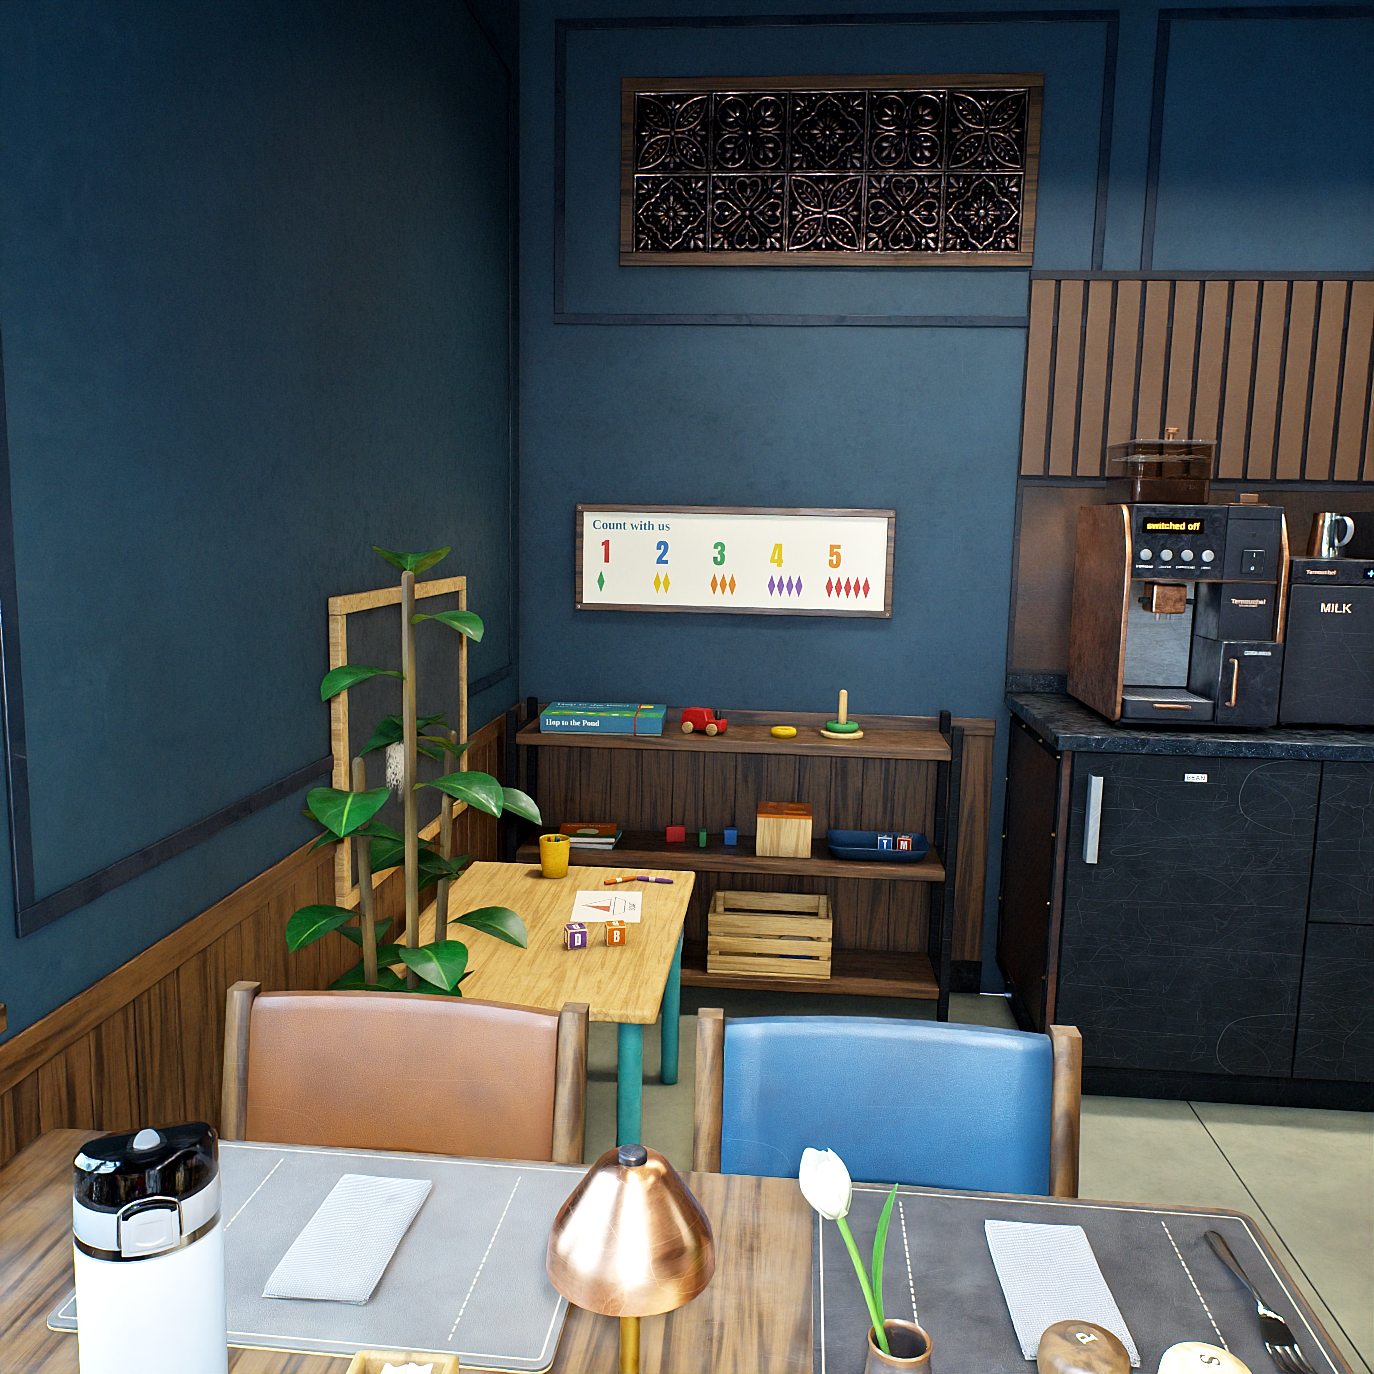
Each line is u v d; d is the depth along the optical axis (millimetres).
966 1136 1214
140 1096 1486
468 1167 1126
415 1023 1265
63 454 1292
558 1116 1227
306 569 1948
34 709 1256
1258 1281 980
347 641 2106
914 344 3274
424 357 2524
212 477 1623
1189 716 2756
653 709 3361
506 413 3251
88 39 1312
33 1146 1158
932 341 3269
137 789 1461
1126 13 3109
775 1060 1224
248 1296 935
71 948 1336
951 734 3409
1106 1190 2483
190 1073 1611
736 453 3360
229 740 1698
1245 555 2721
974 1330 913
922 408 3296
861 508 3349
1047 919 2826
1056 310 3224
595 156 3282
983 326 3249
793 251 3261
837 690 3428
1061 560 3315
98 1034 1390
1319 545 2861
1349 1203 2454
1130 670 2962
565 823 3468
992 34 3146
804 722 3442
